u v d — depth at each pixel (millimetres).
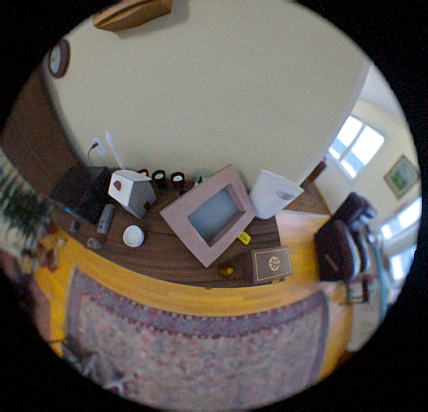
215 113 281
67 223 266
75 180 272
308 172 392
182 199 249
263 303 702
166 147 397
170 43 96
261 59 119
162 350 337
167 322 549
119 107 240
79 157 406
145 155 431
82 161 437
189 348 394
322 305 513
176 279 262
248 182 515
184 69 169
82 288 474
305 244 1103
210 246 283
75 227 256
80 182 269
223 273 259
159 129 333
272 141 326
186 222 250
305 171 393
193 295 751
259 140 334
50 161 189
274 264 243
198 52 126
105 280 645
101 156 422
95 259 736
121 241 298
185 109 274
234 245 343
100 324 313
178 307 663
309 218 1384
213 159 432
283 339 375
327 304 492
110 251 268
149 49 100
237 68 157
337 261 559
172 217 236
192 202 259
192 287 797
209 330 538
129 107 249
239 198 326
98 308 424
